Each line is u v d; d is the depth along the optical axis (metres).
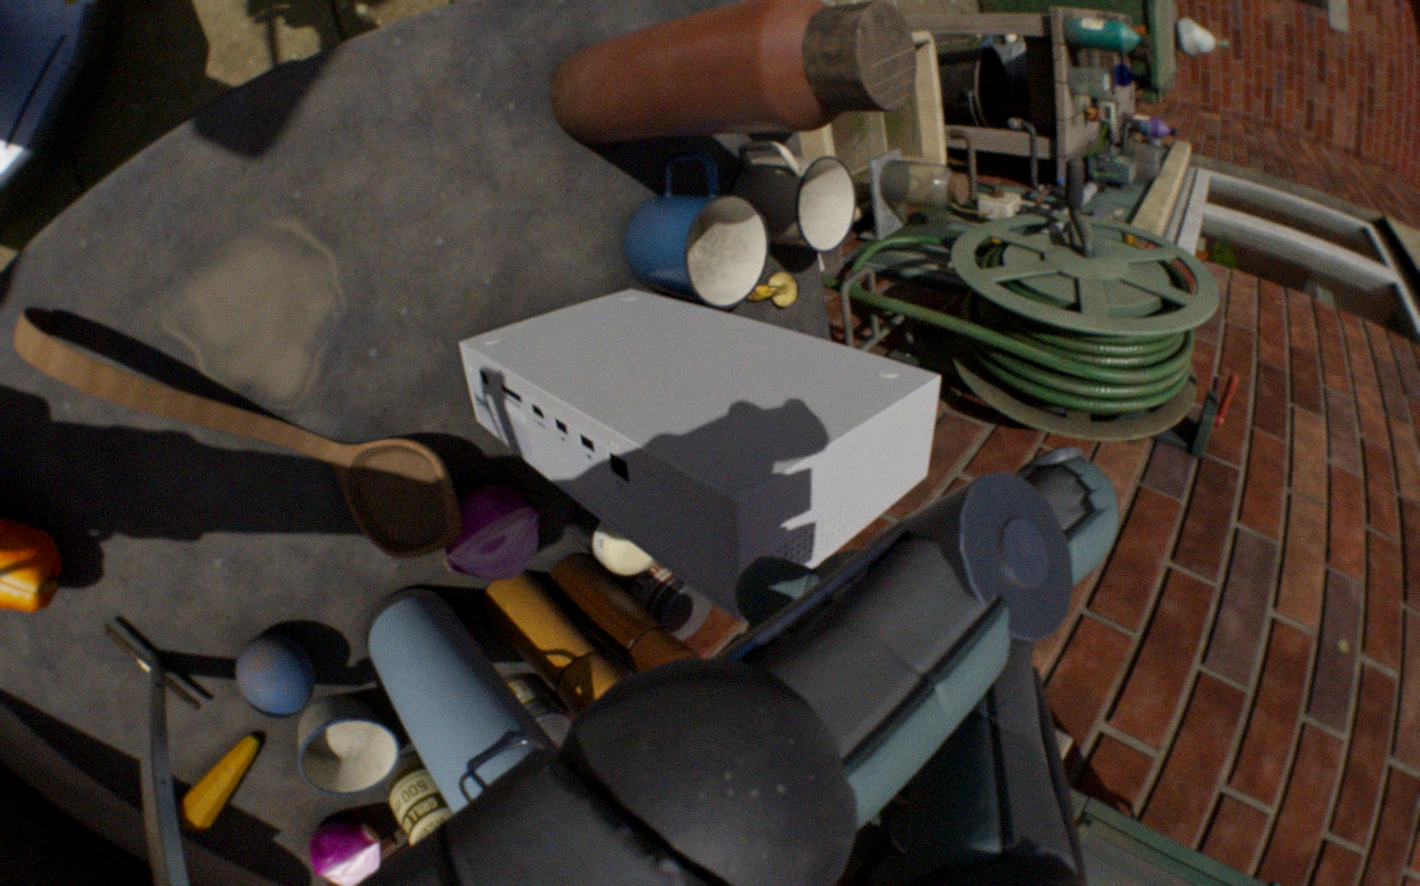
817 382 0.288
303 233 0.279
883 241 1.150
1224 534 0.529
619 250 0.449
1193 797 0.341
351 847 0.371
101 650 0.227
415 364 0.364
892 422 0.268
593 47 0.329
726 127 0.288
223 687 0.308
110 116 0.519
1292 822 0.269
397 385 0.360
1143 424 0.603
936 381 0.290
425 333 0.362
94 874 0.176
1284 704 0.357
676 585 0.553
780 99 0.244
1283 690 0.368
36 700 0.178
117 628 0.237
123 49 0.476
